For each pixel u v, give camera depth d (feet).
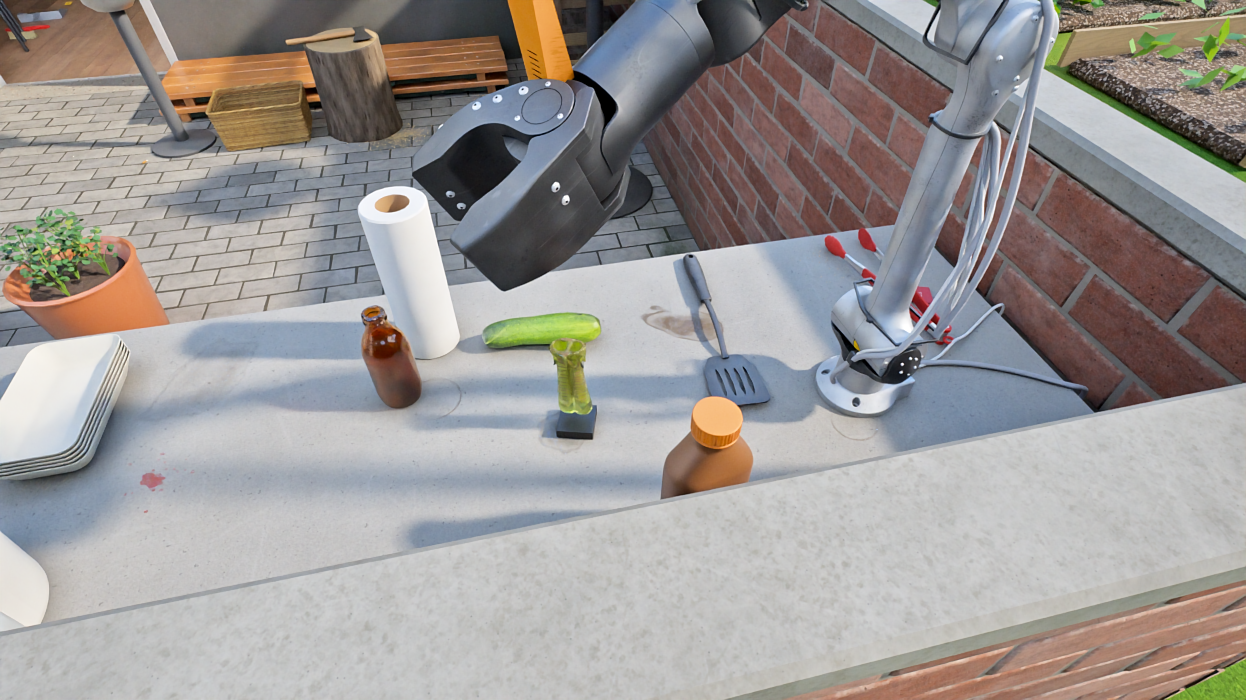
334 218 8.725
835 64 4.515
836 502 1.477
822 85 4.721
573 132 1.225
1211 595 1.770
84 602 2.137
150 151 10.047
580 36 9.697
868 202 4.366
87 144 10.212
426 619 1.285
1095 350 2.837
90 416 2.491
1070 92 3.077
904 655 1.277
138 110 11.090
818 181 4.982
